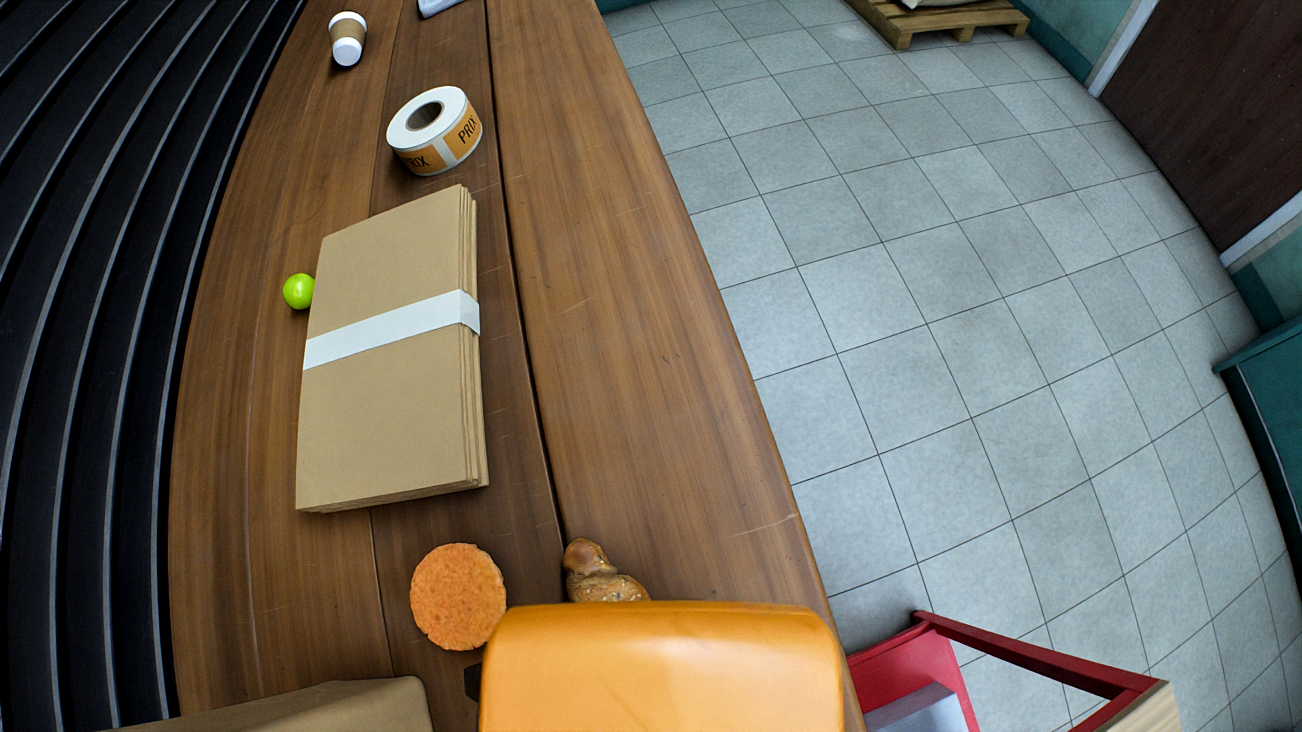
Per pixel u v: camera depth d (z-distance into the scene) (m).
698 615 0.077
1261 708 0.603
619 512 0.309
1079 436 1.056
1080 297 1.193
